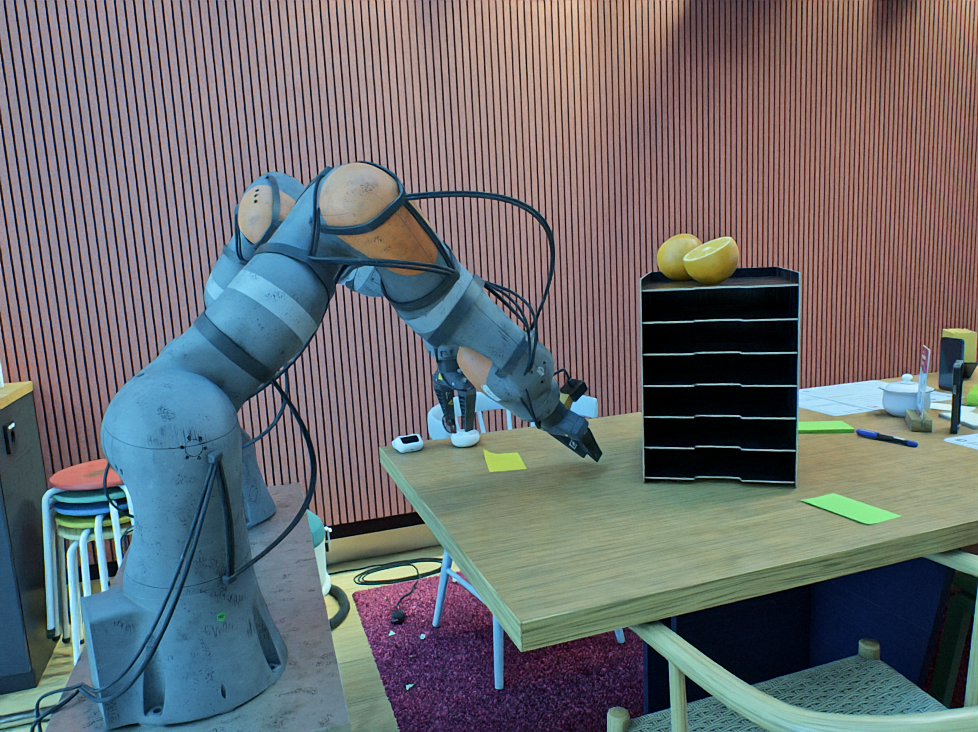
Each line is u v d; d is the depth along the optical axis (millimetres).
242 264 1469
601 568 990
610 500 1255
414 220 1055
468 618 2350
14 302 2296
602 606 889
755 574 960
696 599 934
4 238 2264
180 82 2370
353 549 2886
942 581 1211
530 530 1139
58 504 2117
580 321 2942
